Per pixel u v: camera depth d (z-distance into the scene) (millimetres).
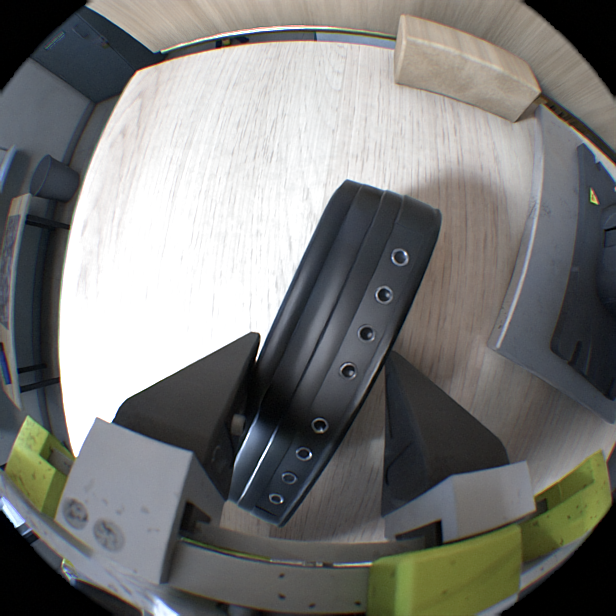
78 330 172
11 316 798
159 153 164
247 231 156
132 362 165
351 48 148
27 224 990
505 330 126
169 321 161
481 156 139
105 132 172
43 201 1146
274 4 119
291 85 153
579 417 126
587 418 124
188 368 75
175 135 162
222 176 158
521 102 107
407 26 95
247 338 98
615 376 101
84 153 1245
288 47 153
